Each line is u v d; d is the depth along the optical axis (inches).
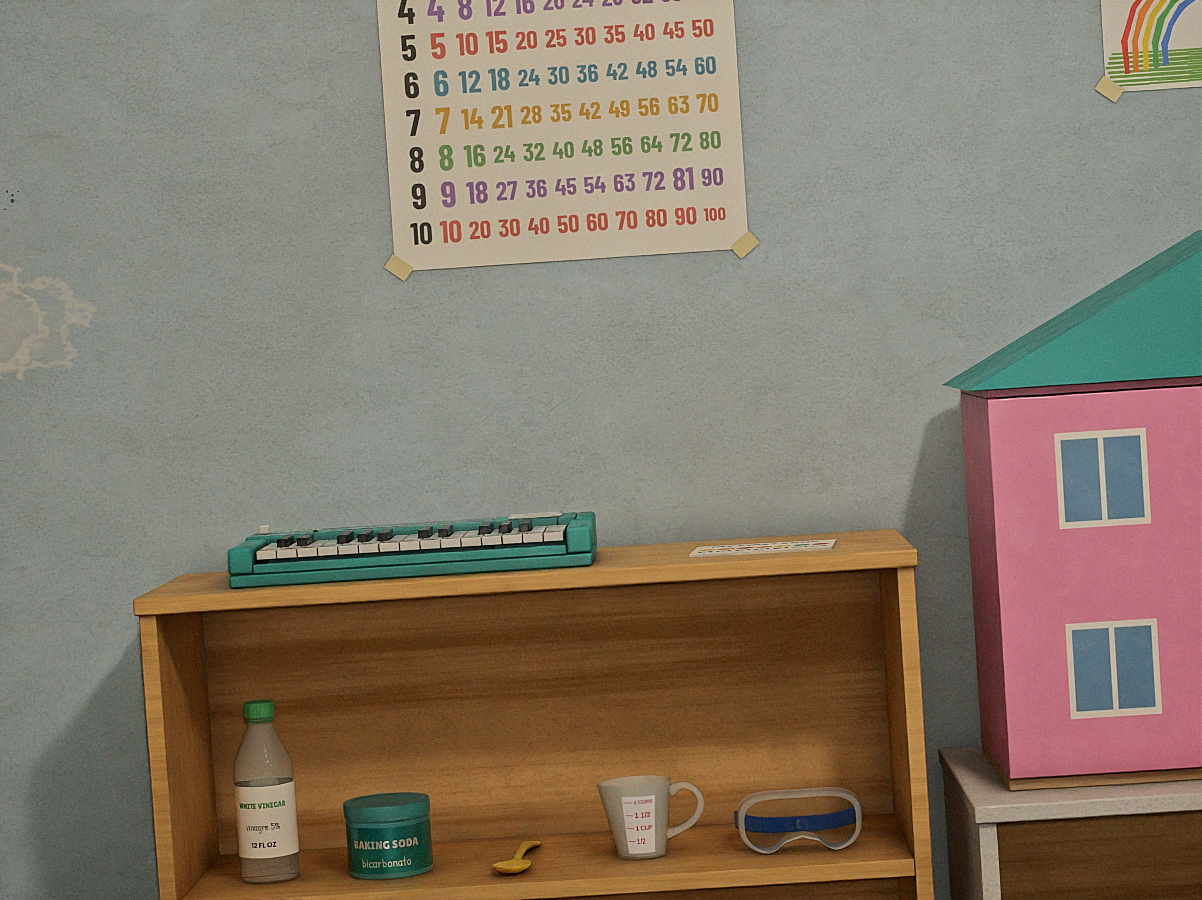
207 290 126.13
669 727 125.48
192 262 126.09
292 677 125.72
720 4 125.06
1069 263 125.31
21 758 127.20
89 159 125.98
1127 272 125.27
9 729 127.15
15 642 126.98
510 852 121.95
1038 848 125.38
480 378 126.05
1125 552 112.17
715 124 125.29
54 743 127.14
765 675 125.29
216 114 125.78
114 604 126.81
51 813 127.28
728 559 114.72
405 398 126.16
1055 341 111.77
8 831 127.35
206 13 125.60
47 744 127.15
